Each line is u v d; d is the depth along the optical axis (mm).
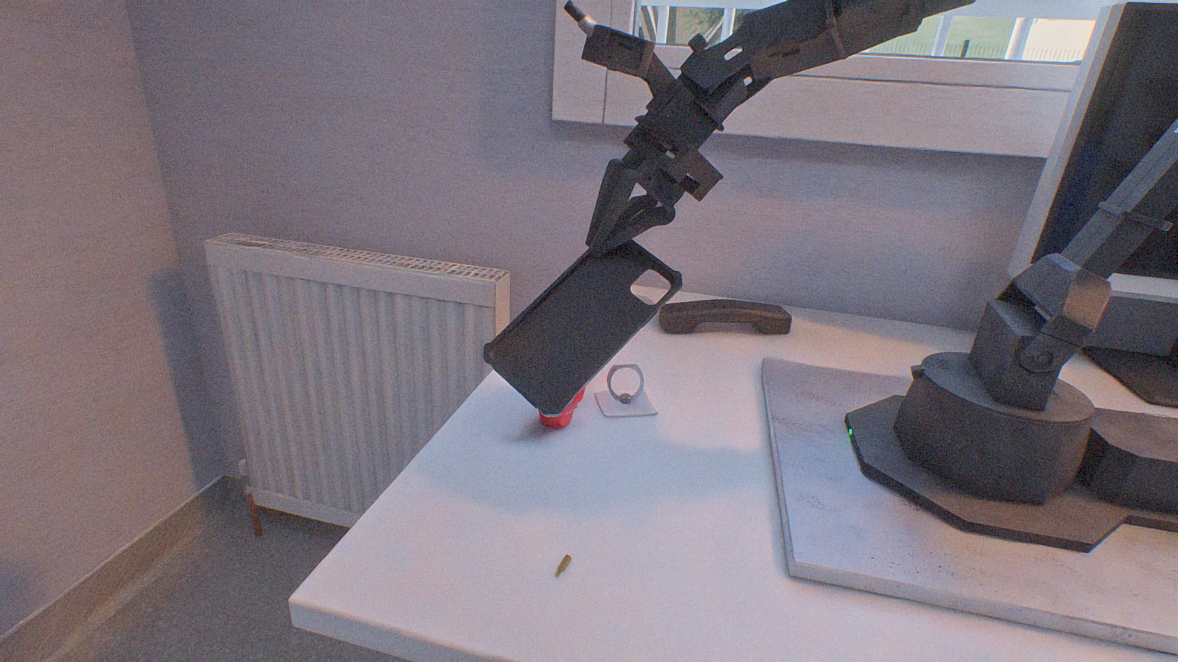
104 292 1105
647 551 431
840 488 490
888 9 411
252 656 1128
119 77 1072
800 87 816
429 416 1112
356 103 1022
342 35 985
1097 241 435
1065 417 453
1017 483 468
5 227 937
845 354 779
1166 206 410
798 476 502
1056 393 489
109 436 1157
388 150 1039
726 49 459
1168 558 435
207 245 1089
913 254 887
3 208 930
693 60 469
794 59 463
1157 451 468
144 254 1170
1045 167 715
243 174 1132
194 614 1206
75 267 1048
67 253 1032
